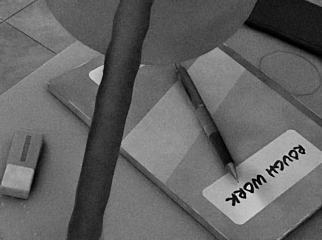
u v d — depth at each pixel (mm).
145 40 446
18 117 713
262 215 674
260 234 660
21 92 733
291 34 840
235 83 775
